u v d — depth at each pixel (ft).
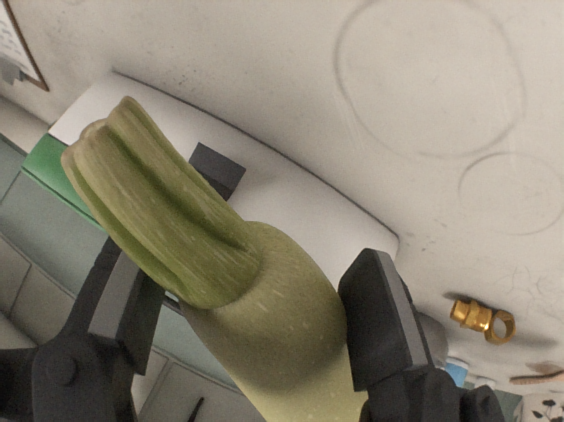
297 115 0.494
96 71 0.589
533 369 0.918
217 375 1.704
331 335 0.210
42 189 1.438
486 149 0.307
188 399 1.624
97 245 1.554
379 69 0.304
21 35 0.421
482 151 0.316
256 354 0.177
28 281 1.359
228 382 1.720
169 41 0.407
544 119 0.187
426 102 0.310
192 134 0.589
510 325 0.663
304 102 0.450
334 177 0.633
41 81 0.738
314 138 0.537
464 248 0.568
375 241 0.673
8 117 1.267
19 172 1.375
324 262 0.627
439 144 0.366
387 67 0.293
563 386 0.817
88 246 1.533
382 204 0.624
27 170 0.470
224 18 0.319
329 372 0.226
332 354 0.218
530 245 0.391
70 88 0.751
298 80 0.404
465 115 0.283
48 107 1.060
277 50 0.355
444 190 0.453
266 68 0.406
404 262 0.831
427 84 0.280
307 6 0.251
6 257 1.304
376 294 0.203
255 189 0.609
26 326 1.317
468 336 1.091
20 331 1.275
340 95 0.393
